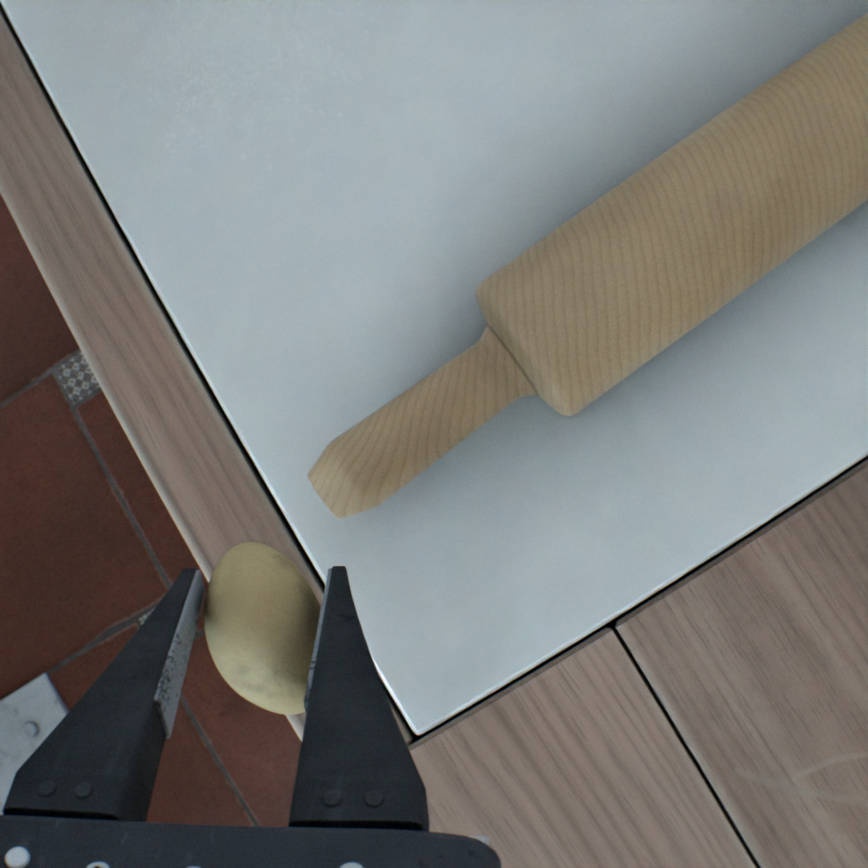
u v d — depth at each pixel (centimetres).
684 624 38.9
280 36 42.7
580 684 39.1
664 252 35.1
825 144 34.8
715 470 39.3
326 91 42.2
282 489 41.0
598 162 40.8
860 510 38.6
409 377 40.8
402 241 41.3
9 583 138.0
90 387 139.1
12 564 138.2
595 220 36.0
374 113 41.9
